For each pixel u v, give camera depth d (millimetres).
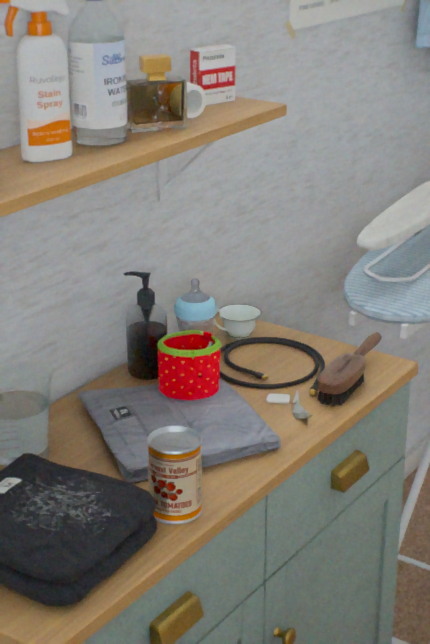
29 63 1555
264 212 2327
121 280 1989
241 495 1625
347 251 2669
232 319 2152
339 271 2658
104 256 1936
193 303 1929
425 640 2612
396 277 2241
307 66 2337
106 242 1932
